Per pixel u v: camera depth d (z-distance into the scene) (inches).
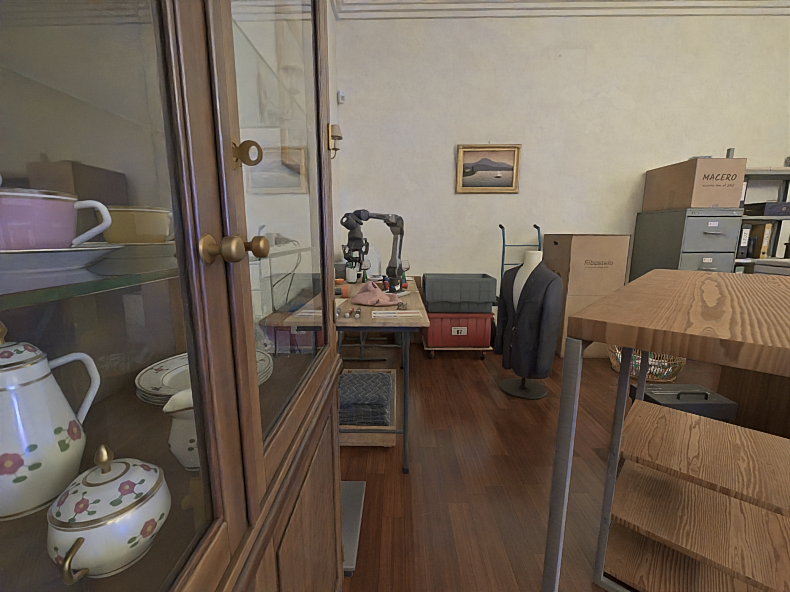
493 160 135.11
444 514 55.21
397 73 130.91
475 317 119.42
